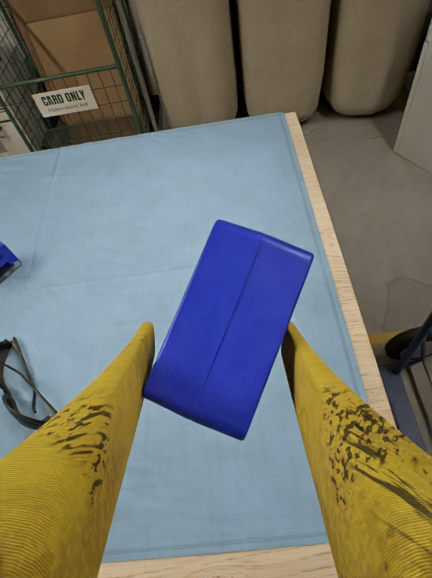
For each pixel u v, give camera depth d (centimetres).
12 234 61.7
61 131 218.1
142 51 202.1
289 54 165.6
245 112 218.5
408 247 154.0
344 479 6.0
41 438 6.2
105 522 6.6
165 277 53.1
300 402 9.1
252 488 37.5
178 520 36.8
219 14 151.7
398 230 159.2
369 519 5.1
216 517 36.5
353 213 167.3
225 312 9.8
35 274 56.4
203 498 37.6
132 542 36.2
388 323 137.1
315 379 8.2
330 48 178.4
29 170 70.7
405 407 120.0
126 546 36.1
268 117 70.4
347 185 177.0
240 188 61.0
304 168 61.9
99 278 54.4
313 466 7.8
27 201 65.8
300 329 46.3
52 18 181.2
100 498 6.3
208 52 162.2
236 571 34.1
